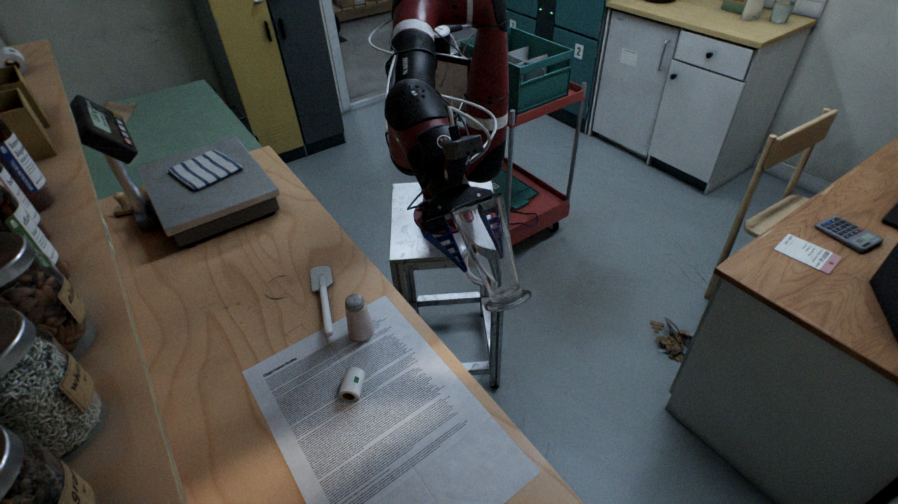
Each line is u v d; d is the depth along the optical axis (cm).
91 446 43.8
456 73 129.2
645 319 225.6
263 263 128.8
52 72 110.1
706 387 169.5
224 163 147.7
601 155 333.6
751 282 140.7
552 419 189.8
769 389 148.8
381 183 315.4
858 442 132.7
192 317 115.4
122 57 291.8
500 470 86.6
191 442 92.2
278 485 85.8
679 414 186.4
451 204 73.2
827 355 129.8
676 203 290.9
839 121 270.4
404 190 179.0
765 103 277.5
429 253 152.8
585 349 213.9
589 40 317.0
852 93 260.8
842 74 261.0
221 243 135.4
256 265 128.3
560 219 262.4
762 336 143.3
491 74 114.5
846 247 150.6
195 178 142.1
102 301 57.0
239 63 285.3
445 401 97.0
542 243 267.2
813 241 153.1
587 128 353.0
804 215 162.8
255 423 94.7
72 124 90.9
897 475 127.9
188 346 109.1
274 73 299.7
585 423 188.2
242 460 89.3
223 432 93.5
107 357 51.0
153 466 42.2
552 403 194.9
